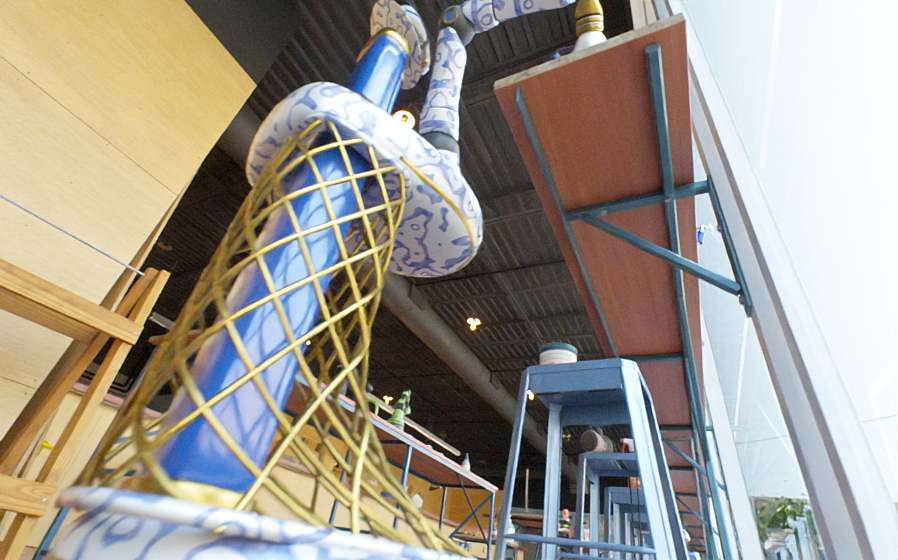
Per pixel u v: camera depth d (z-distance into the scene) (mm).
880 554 450
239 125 3848
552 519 1228
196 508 361
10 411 1790
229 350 509
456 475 4094
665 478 1137
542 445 10668
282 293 518
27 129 1998
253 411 492
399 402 3615
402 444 3358
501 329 8147
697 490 2900
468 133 4684
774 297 671
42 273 1960
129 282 2351
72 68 2204
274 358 479
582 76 795
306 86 743
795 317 620
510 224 5820
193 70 2826
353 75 958
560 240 1170
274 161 705
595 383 1079
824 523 542
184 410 478
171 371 450
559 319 7643
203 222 6741
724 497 3255
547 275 6636
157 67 2609
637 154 915
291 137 729
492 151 4835
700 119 1031
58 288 1605
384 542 456
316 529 412
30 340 1885
